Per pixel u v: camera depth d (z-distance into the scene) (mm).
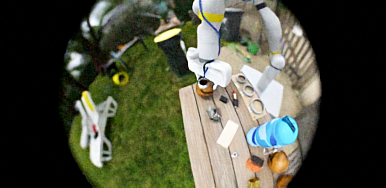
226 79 246
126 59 3577
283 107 764
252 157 210
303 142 324
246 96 344
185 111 395
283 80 948
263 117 276
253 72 629
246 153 231
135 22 3496
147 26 4440
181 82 1507
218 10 133
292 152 412
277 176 118
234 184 176
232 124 304
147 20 4059
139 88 1727
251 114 297
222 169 226
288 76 869
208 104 384
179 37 963
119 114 1513
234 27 1468
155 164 851
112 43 4355
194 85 462
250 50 1437
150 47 3137
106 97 2135
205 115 360
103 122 1167
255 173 173
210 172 231
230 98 371
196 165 258
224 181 195
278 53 271
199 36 211
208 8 129
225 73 232
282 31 623
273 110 420
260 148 219
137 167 846
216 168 234
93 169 801
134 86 1821
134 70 2389
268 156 187
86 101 972
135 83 1921
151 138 1057
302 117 408
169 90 1481
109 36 3444
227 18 1288
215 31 185
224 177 205
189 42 2349
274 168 120
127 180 704
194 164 262
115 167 823
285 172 107
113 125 1379
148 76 1917
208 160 259
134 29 4228
